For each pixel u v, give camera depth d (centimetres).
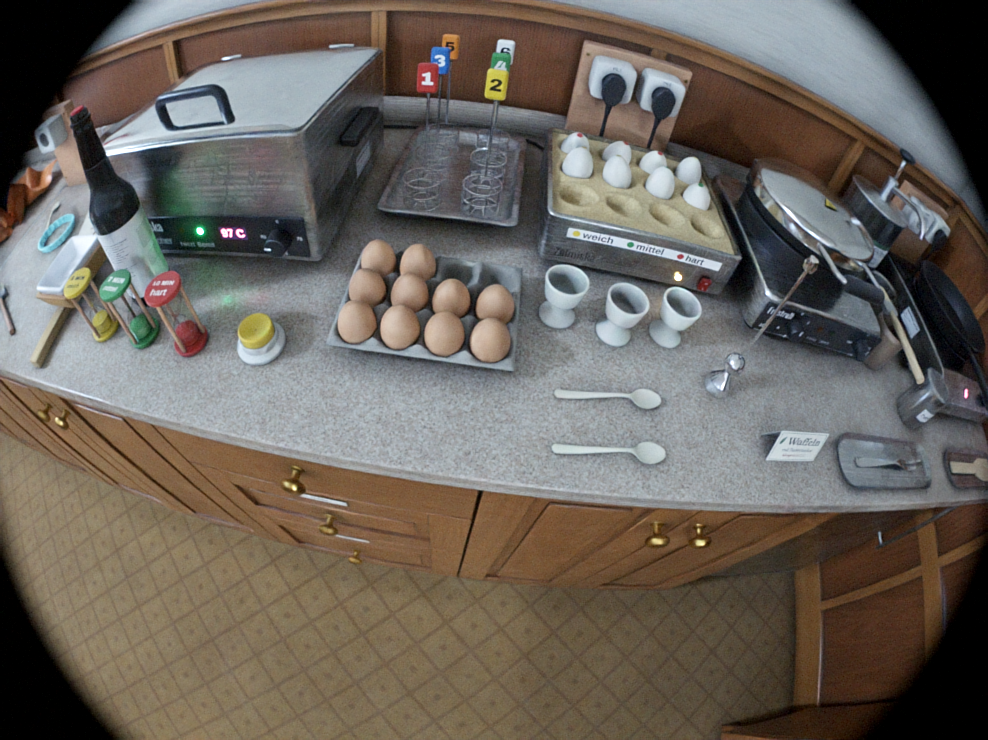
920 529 72.6
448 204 64.2
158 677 84.5
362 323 45.8
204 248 52.0
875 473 47.7
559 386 50.0
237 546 111.8
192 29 57.4
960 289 67.2
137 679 81.8
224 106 38.4
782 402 52.5
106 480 97.7
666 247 54.1
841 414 52.8
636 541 65.8
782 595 118.3
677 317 49.9
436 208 63.5
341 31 64.5
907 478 47.7
